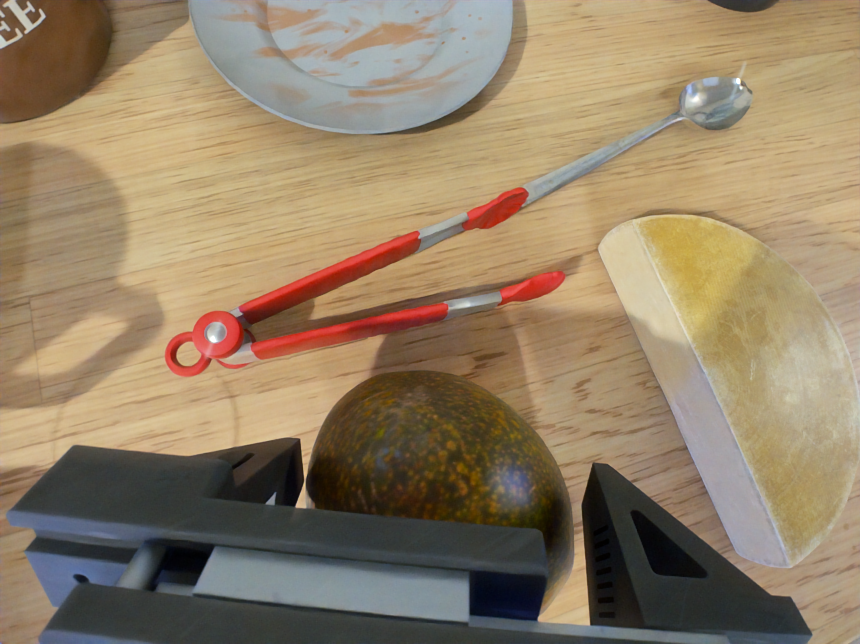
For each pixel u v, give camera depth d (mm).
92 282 192
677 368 195
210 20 211
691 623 93
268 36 221
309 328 198
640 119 243
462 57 224
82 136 206
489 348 205
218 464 90
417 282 208
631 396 207
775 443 179
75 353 185
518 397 202
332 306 201
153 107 213
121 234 198
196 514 80
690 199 235
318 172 215
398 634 65
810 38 272
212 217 204
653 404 208
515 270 215
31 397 179
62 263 192
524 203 220
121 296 192
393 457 117
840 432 186
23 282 189
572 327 212
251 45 214
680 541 110
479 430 125
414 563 77
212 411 186
